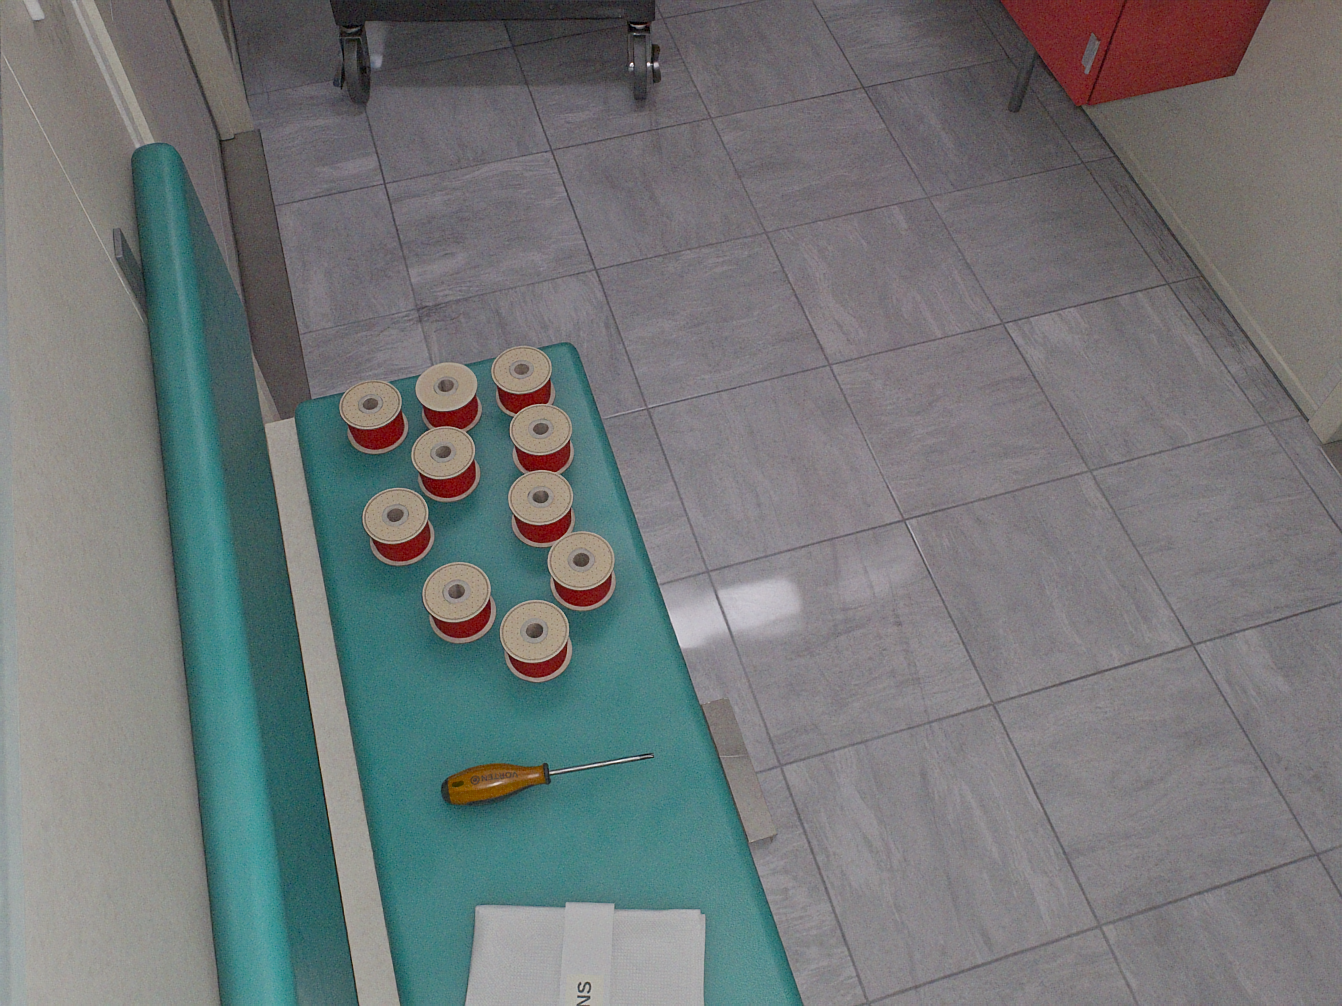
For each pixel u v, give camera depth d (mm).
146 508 799
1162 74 1846
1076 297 2049
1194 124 2014
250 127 2240
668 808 1089
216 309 1005
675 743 1122
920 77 2345
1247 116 1891
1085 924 1502
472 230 2120
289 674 911
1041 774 1604
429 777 1103
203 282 973
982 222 2140
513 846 1070
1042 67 2363
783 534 1797
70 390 694
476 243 2104
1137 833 1563
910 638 1708
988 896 1519
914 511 1820
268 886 693
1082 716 1648
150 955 589
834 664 1686
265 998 658
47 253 718
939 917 1505
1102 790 1593
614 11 2182
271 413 1464
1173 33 1781
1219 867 1541
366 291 2043
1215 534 1803
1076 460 1871
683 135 2253
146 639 721
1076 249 2107
